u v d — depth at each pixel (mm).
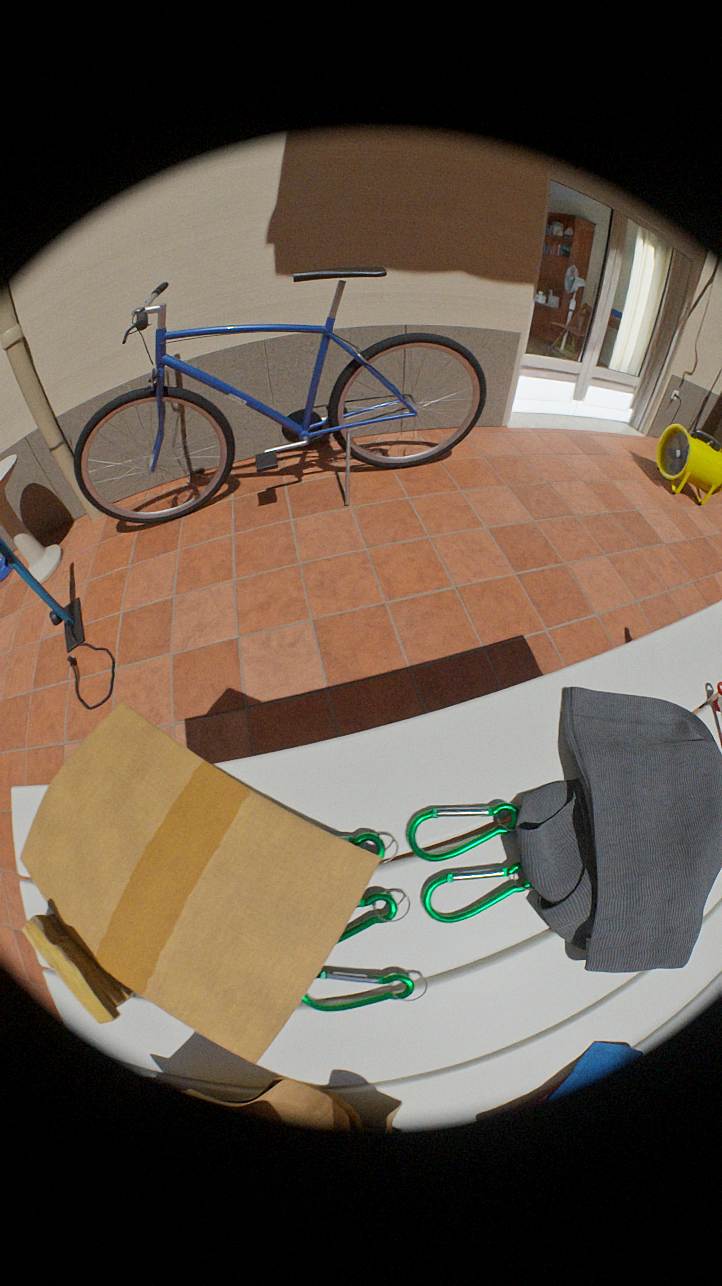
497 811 220
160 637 1133
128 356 988
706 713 255
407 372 1482
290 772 245
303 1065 115
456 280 1080
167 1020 123
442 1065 115
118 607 1202
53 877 166
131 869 182
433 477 1565
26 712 950
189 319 972
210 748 945
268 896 185
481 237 874
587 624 1162
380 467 1604
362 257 935
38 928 114
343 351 1320
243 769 245
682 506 1607
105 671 1061
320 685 1052
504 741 256
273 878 192
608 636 1136
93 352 885
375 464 1528
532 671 1072
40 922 120
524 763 246
